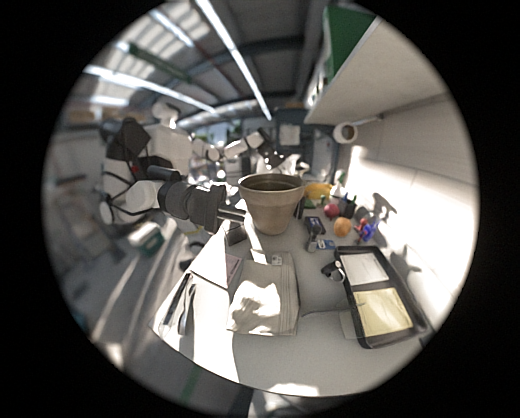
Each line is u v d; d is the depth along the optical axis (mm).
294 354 97
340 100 255
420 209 149
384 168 291
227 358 93
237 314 152
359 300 155
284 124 1293
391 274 172
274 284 219
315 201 664
